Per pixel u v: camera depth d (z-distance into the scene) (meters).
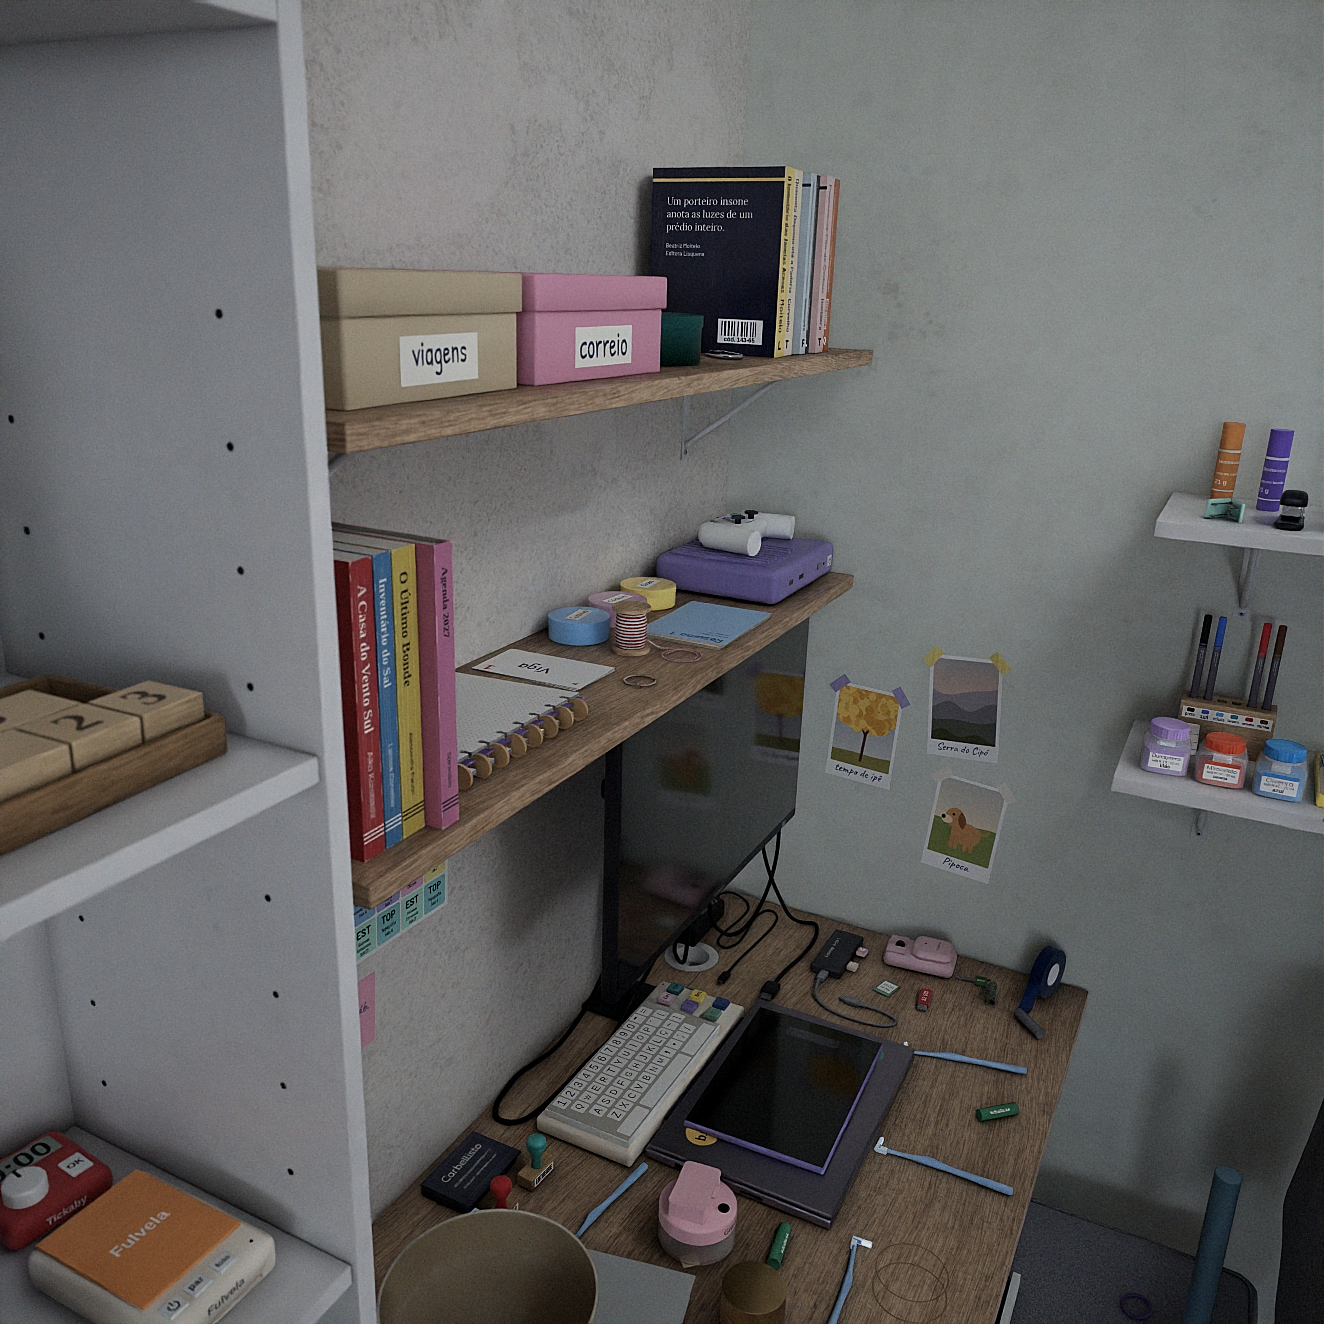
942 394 1.541
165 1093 0.770
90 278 0.602
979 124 1.435
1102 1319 1.454
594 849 1.537
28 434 0.658
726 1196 1.197
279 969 0.680
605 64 1.245
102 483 0.640
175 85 0.543
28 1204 0.731
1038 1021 1.585
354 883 0.772
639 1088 1.386
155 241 0.575
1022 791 1.634
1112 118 1.368
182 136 0.550
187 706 0.596
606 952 1.238
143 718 0.572
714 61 1.462
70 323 0.618
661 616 1.389
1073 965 1.667
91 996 0.780
